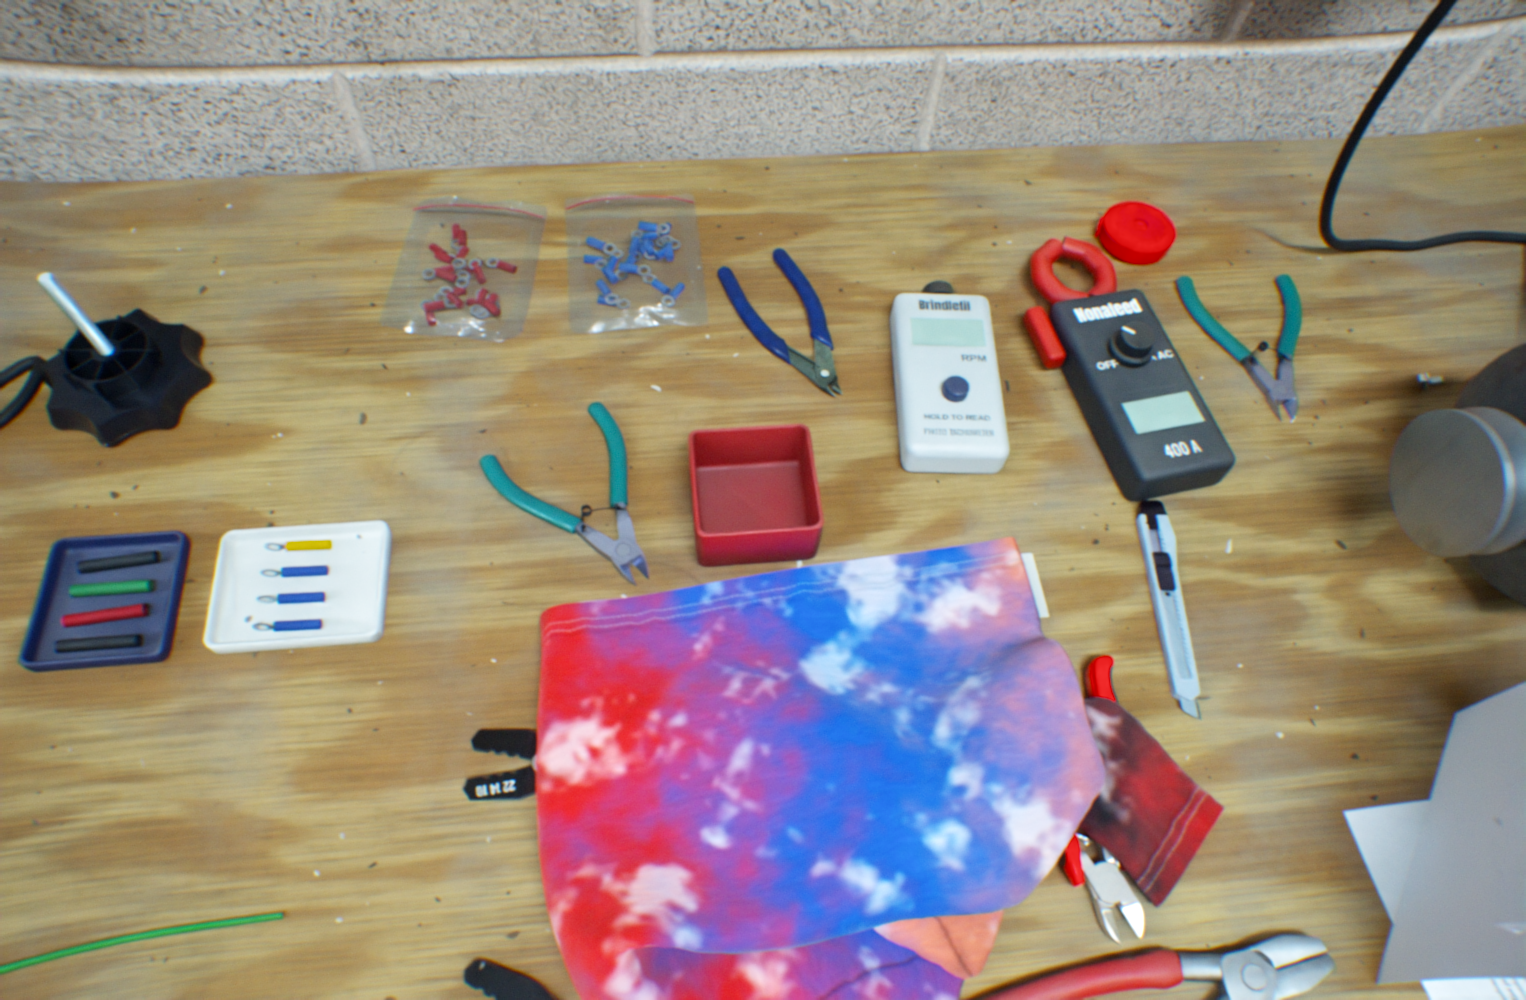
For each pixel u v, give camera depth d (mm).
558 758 485
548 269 676
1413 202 748
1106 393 609
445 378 628
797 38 672
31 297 645
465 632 545
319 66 655
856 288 681
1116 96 739
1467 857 466
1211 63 722
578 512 585
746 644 539
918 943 460
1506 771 476
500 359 637
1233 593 578
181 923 467
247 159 708
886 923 456
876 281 684
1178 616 563
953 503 599
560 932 440
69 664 517
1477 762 501
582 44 659
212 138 690
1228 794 520
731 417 623
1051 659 500
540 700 507
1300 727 539
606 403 624
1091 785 479
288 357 631
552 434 611
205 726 513
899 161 744
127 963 458
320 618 536
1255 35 705
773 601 556
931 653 543
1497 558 542
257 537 562
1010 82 719
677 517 586
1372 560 593
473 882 482
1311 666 557
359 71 661
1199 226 724
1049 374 651
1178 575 582
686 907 444
